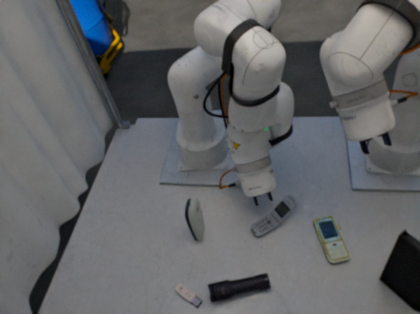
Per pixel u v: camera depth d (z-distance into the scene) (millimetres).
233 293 720
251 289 723
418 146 807
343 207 833
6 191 711
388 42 475
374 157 865
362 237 781
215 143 900
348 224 805
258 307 719
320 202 850
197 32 604
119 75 2769
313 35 2741
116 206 927
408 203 816
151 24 3196
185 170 953
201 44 616
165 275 789
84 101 975
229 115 698
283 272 757
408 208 809
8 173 733
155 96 2544
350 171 883
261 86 593
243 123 677
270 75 575
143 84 2653
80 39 889
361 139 569
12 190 729
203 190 920
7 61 700
